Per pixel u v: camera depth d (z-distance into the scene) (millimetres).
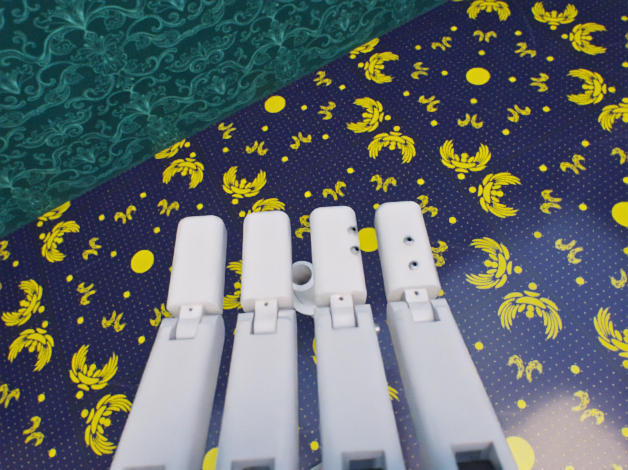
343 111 391
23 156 337
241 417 82
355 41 415
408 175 350
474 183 337
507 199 327
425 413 82
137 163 401
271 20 351
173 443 79
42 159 348
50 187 374
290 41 377
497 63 387
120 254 362
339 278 111
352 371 90
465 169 344
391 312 107
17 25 264
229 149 393
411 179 348
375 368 90
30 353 334
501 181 334
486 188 334
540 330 282
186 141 405
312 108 398
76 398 313
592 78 363
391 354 291
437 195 338
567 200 319
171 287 112
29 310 352
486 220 322
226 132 402
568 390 264
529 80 373
